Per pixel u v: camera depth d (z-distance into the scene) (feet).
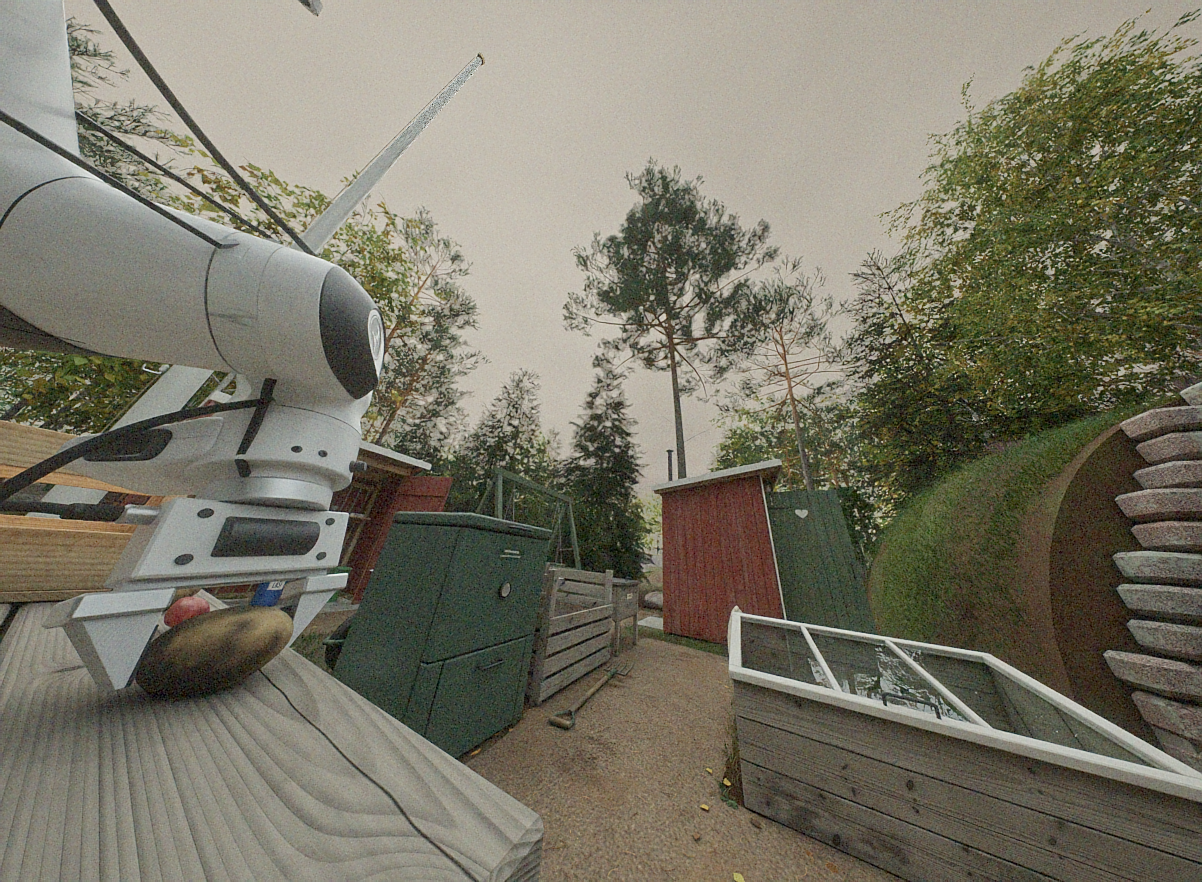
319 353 0.597
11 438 0.853
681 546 12.962
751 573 11.298
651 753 4.310
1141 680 5.339
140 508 0.507
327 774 0.359
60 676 0.506
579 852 2.767
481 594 4.412
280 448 0.637
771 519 12.351
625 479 31.660
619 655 8.580
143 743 0.378
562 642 6.114
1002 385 23.766
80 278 0.424
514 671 4.815
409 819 0.312
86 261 0.423
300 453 0.660
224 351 0.537
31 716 0.405
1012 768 2.802
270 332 0.543
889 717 3.213
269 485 0.621
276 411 0.663
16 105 0.392
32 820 0.274
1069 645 6.148
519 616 5.076
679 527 13.364
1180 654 5.243
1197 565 5.466
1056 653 6.239
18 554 0.843
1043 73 21.139
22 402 32.617
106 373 22.429
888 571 14.091
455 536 4.347
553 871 2.579
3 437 0.843
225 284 0.498
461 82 11.567
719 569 11.870
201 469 0.602
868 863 2.952
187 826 0.282
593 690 5.950
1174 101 21.470
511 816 0.328
